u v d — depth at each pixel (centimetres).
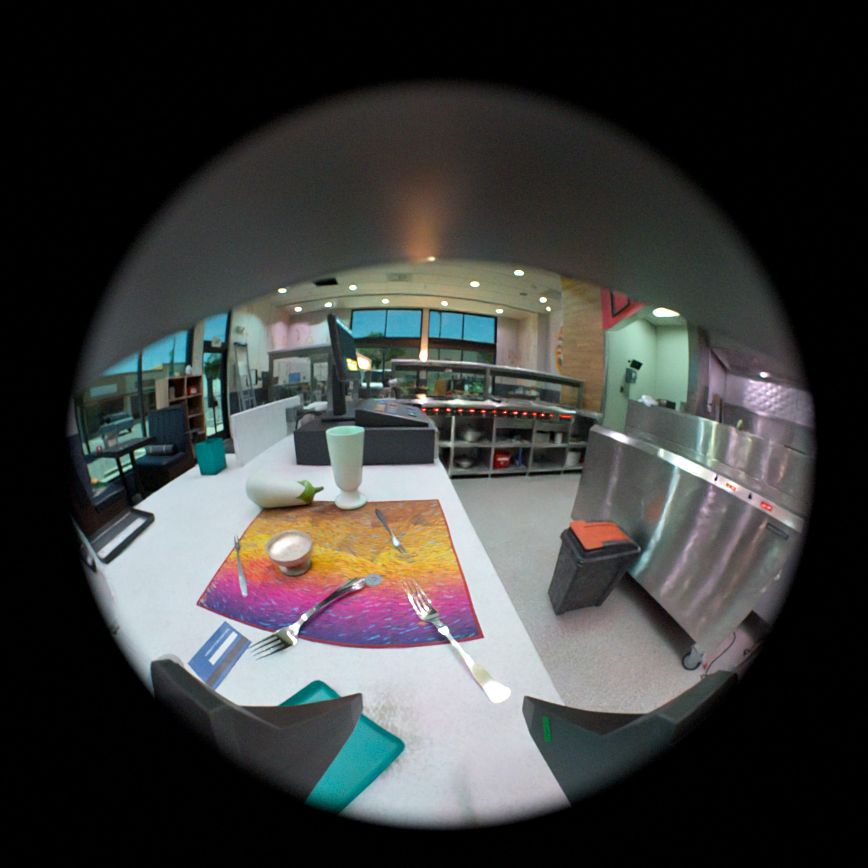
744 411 131.0
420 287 542.0
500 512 215.3
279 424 89.9
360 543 35.8
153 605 9.5
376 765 5.7
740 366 123.9
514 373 304.0
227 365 367.6
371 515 44.4
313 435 64.4
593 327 285.1
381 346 742.5
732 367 139.7
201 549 24.0
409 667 16.8
